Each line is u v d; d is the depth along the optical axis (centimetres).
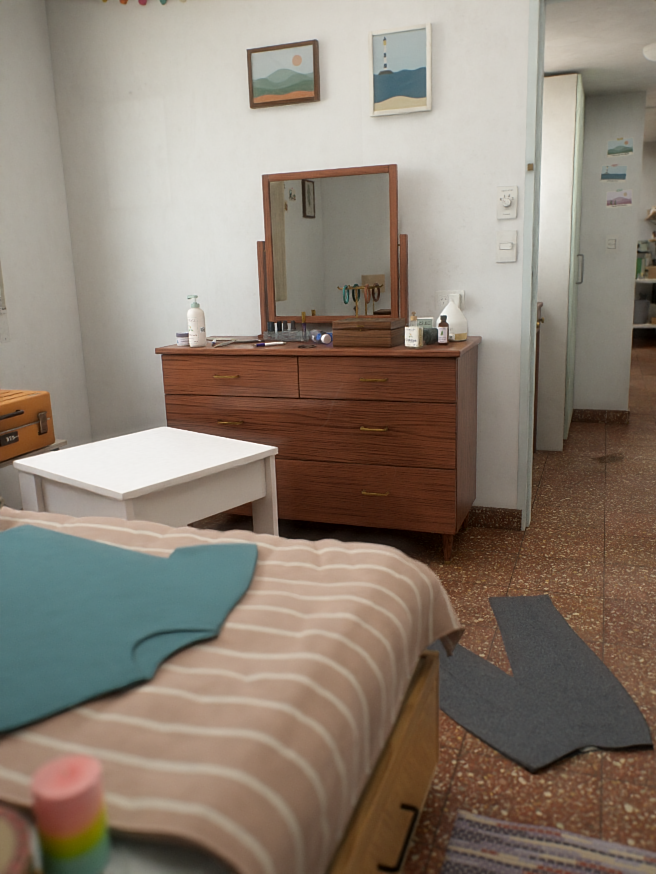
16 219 319.5
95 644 114.0
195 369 290.1
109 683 103.4
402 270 290.9
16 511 181.4
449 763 167.7
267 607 124.8
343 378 269.6
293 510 289.0
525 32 266.6
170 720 95.6
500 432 301.8
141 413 360.3
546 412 426.0
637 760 166.5
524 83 270.4
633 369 711.9
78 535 162.5
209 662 109.9
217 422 288.4
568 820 149.6
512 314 289.9
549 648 213.6
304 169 305.6
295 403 278.5
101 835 74.5
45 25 330.3
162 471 220.5
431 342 272.3
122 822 79.0
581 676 199.0
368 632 117.4
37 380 335.9
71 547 154.4
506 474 304.8
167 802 80.0
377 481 274.0
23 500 241.6
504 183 280.3
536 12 263.5
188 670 108.2
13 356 321.6
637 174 455.6
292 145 305.1
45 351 339.9
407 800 133.4
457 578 263.8
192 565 142.7
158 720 96.0
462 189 286.0
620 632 222.5
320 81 295.5
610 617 231.8
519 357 292.6
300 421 279.5
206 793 80.8
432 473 266.0
